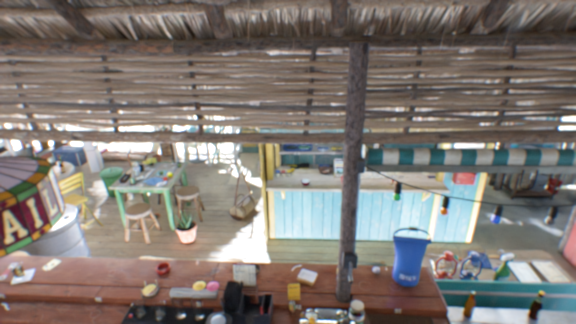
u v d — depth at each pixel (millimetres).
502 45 1583
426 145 5610
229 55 1798
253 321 2114
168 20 1771
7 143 5846
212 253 4493
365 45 1587
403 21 1737
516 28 1717
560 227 4795
